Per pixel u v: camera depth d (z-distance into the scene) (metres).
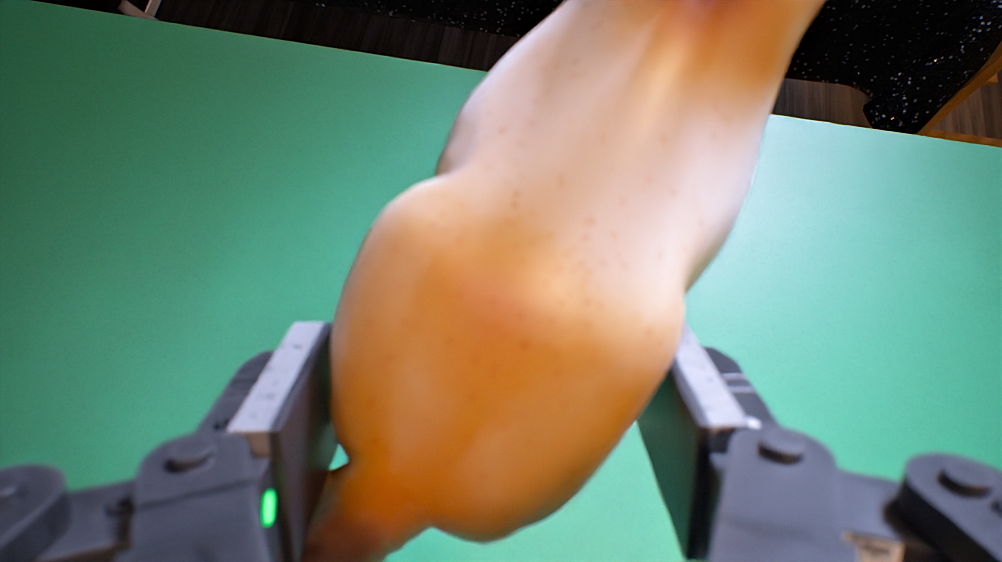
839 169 0.582
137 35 0.605
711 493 0.094
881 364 0.519
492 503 0.106
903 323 0.532
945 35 0.942
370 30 1.696
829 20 0.963
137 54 0.598
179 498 0.078
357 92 0.592
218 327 0.509
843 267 0.548
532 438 0.101
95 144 0.563
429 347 0.099
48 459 0.470
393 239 0.101
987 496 0.079
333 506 0.113
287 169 0.561
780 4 0.104
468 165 0.104
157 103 0.580
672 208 0.104
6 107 0.572
